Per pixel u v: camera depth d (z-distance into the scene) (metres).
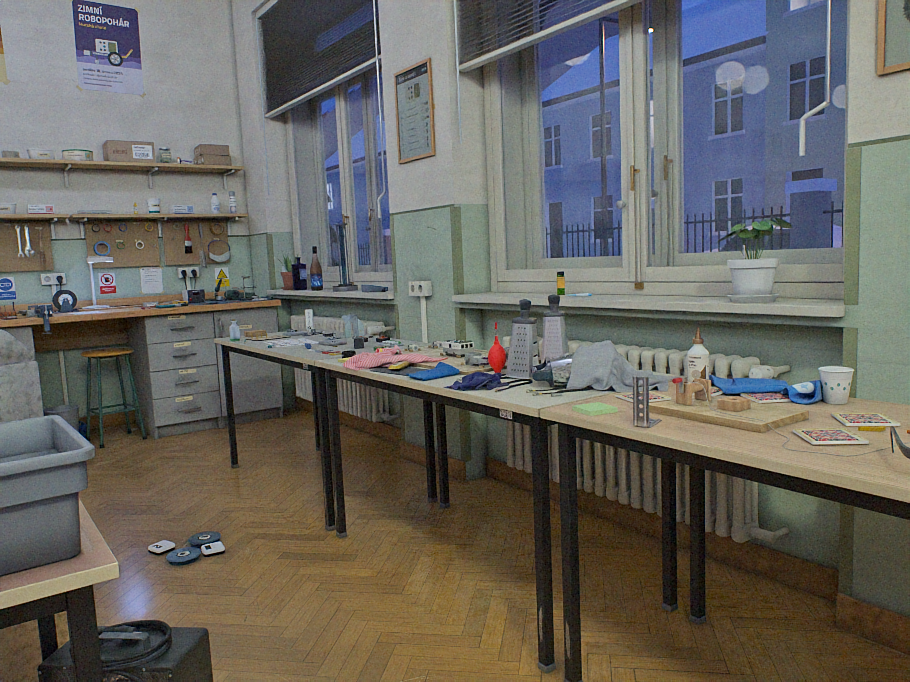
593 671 1.883
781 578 2.322
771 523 2.350
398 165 3.738
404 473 3.705
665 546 2.162
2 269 4.710
